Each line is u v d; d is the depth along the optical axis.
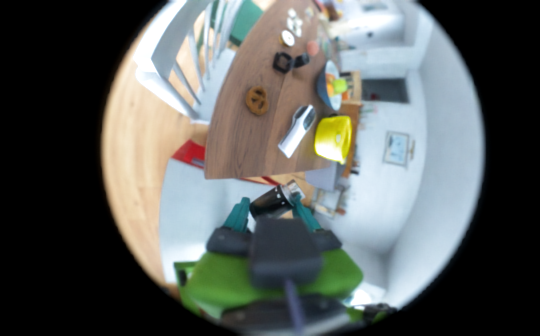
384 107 1.676
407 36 0.802
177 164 0.162
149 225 0.252
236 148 0.233
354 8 1.195
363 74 1.919
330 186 1.196
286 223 0.051
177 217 0.151
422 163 1.108
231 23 0.181
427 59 0.600
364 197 1.798
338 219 2.059
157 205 0.353
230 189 0.286
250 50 0.195
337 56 0.700
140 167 0.271
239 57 0.182
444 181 0.504
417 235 0.634
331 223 2.143
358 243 1.612
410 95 1.261
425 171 1.005
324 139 0.474
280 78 0.295
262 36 0.202
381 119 1.730
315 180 1.324
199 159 0.550
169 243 0.111
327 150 0.483
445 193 0.434
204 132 0.661
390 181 1.508
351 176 2.055
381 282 0.569
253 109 0.238
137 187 0.237
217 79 0.346
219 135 0.196
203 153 0.574
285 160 0.382
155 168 0.370
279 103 0.314
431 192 0.715
